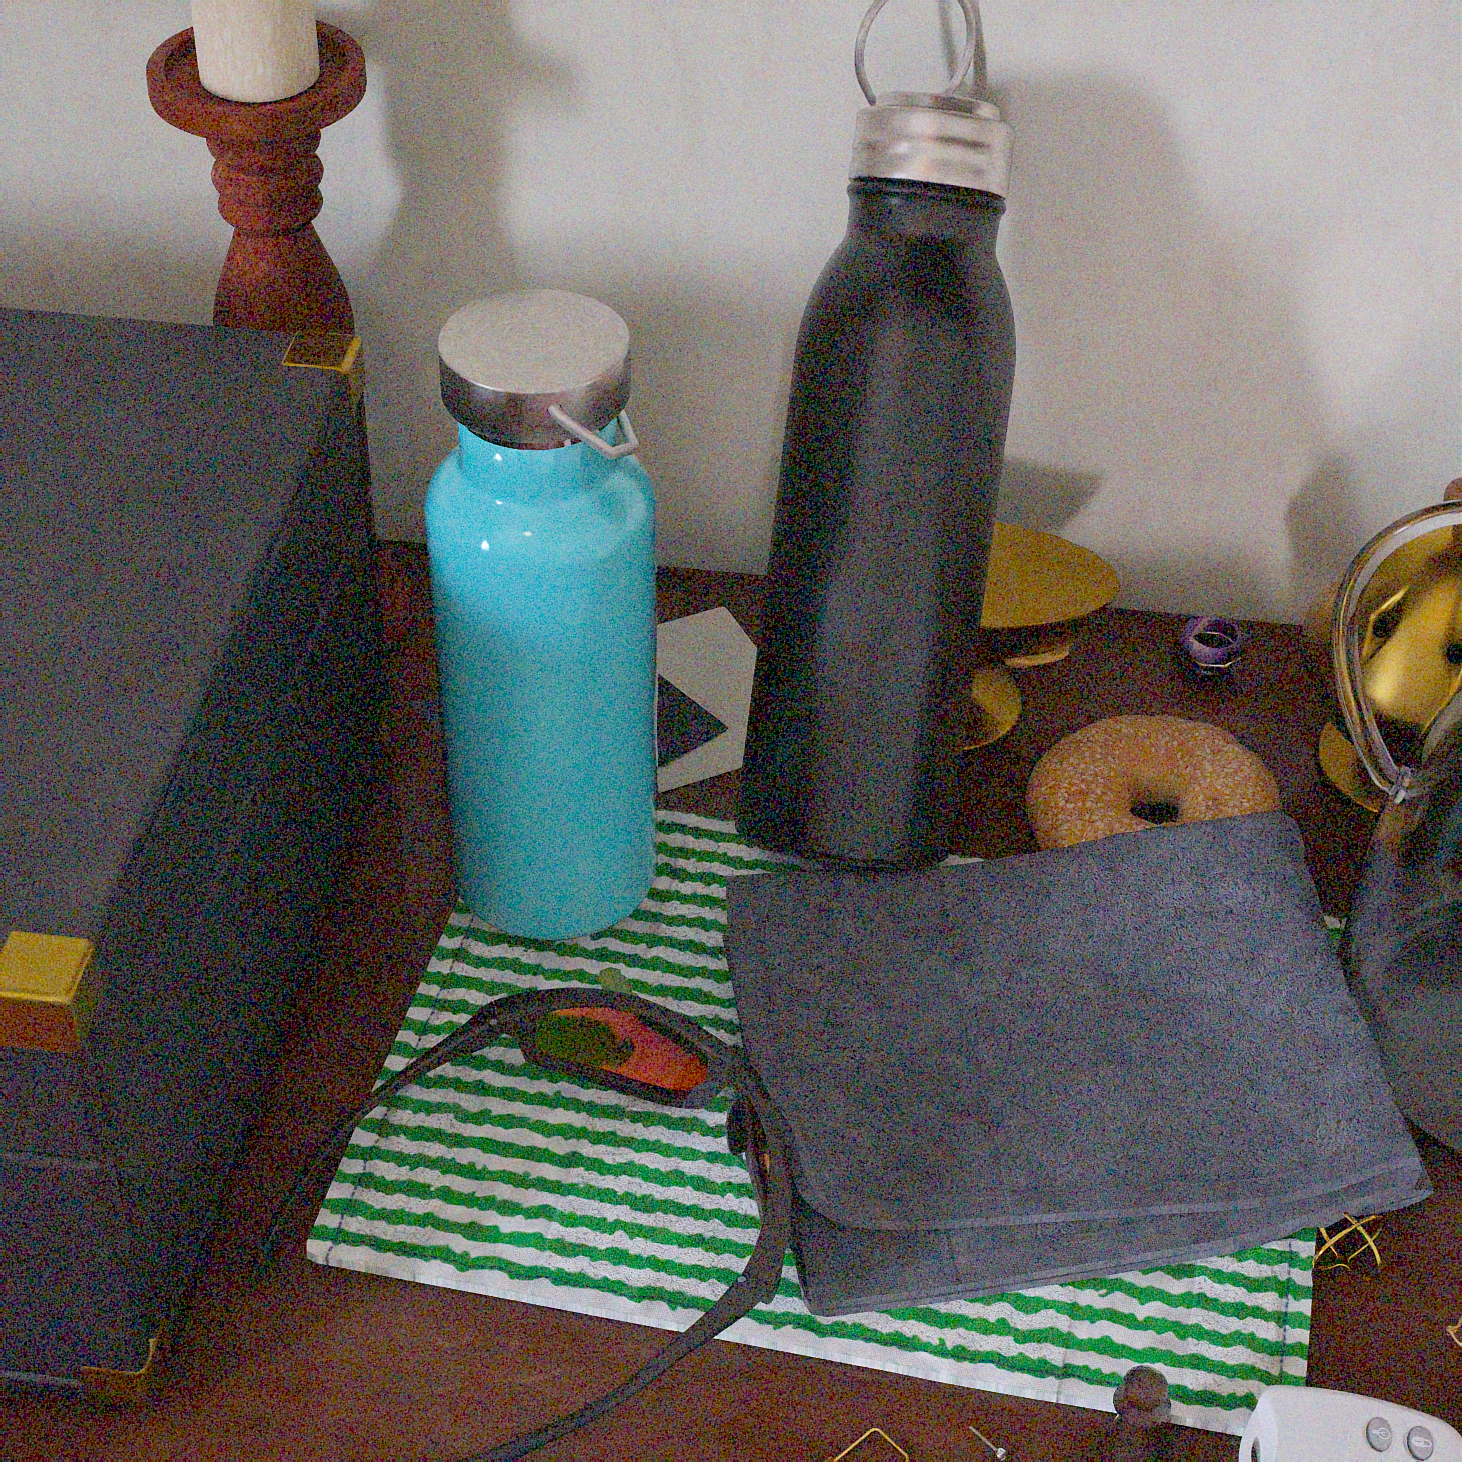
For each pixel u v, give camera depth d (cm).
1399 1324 80.6
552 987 90.0
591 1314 80.4
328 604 88.5
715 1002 89.6
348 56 91.1
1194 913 89.4
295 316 94.7
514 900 89.3
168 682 75.6
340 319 96.0
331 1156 84.9
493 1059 87.5
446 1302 80.7
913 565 88.4
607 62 95.1
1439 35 90.4
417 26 95.2
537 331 79.6
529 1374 78.9
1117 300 98.4
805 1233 80.8
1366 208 94.8
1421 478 101.5
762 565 108.3
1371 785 97.5
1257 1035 85.8
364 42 95.9
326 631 88.4
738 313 100.9
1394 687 92.6
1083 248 97.3
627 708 85.3
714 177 97.5
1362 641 93.2
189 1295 80.0
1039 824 94.1
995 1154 82.6
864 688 88.8
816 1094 84.2
